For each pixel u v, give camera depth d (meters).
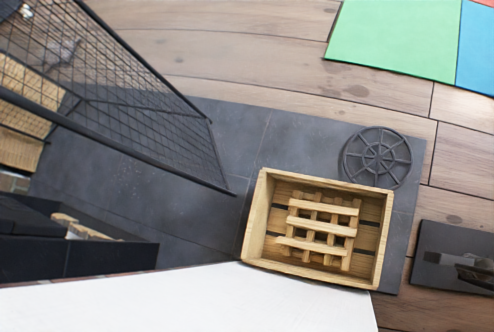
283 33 0.821
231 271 0.494
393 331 0.662
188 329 0.206
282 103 0.770
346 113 0.771
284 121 0.748
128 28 0.819
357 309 0.455
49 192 0.667
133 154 0.323
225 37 0.812
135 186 0.692
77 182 0.682
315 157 0.731
